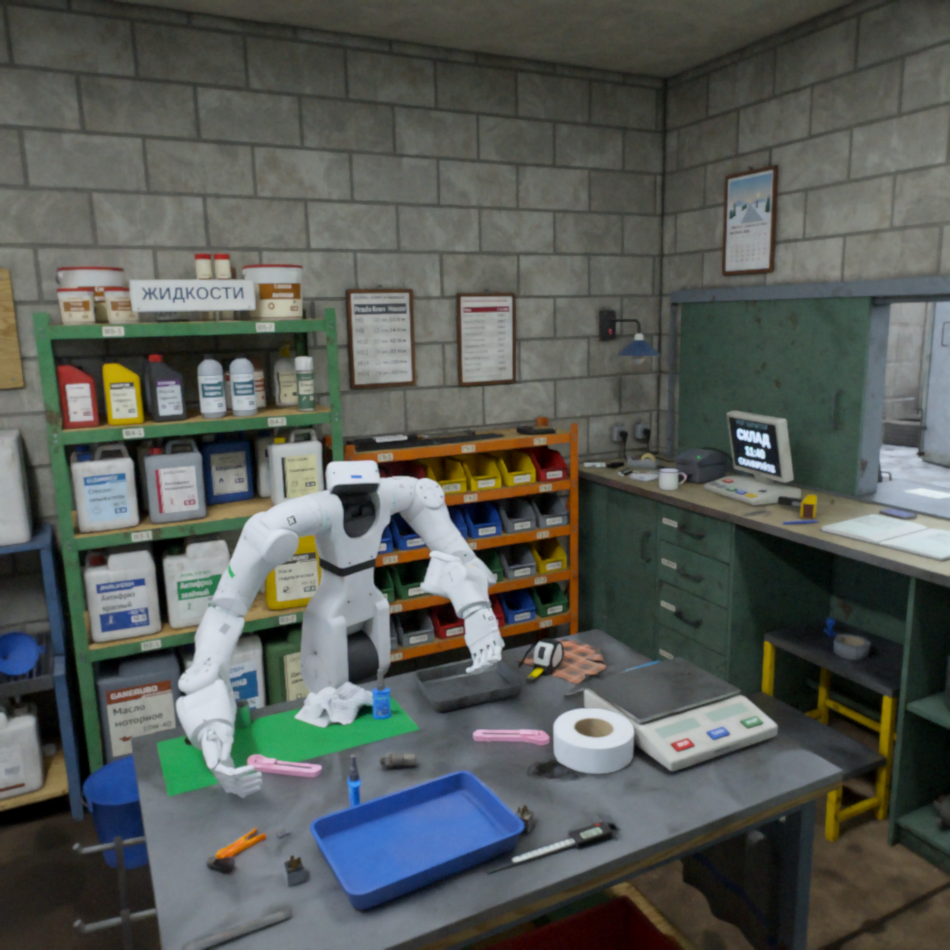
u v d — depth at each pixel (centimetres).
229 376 305.5
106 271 277.7
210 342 318.9
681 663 183.4
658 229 407.8
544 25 318.3
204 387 280.8
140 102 294.1
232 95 307.7
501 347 377.2
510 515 388.9
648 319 414.4
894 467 864.6
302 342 334.5
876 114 297.3
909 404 1081.3
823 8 306.9
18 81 276.4
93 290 266.6
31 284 288.0
